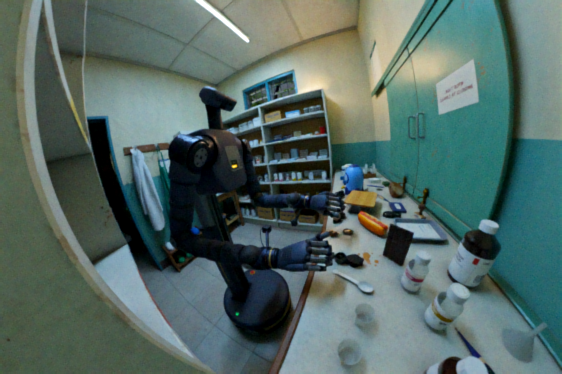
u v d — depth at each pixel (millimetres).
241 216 2395
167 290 1077
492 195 148
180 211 375
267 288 898
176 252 1574
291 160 1764
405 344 117
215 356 555
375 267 303
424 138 449
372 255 346
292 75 1676
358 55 1156
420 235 340
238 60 1609
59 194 132
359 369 111
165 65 1217
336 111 1535
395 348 119
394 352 114
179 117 1635
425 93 370
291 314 857
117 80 821
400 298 199
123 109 959
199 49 1176
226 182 511
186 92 1667
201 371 57
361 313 202
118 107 906
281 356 156
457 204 273
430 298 166
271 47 1434
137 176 1094
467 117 201
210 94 428
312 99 1605
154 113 1300
